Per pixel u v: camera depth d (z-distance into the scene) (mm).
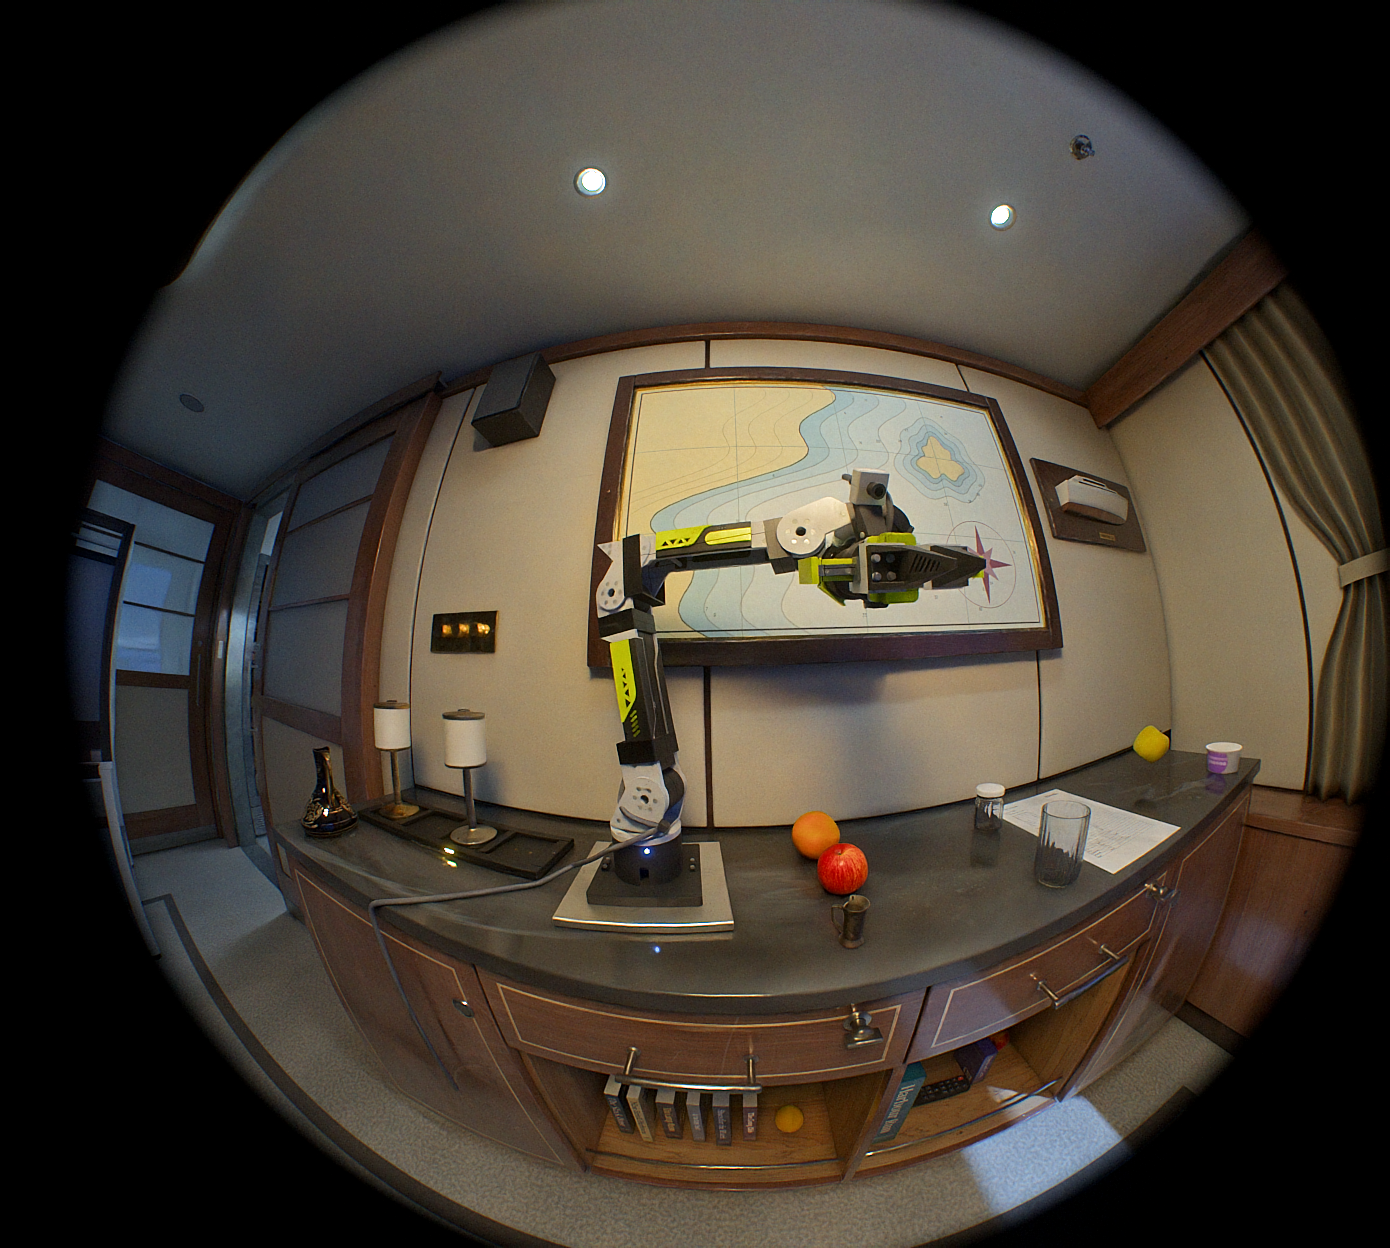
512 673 615
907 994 197
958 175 249
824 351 722
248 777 712
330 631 610
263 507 793
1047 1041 220
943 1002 191
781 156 295
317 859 213
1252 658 274
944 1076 284
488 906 273
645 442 663
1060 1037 201
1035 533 598
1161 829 220
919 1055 175
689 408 674
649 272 582
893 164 271
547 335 723
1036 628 574
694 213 432
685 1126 252
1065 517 622
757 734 588
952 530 617
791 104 180
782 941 269
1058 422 690
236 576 739
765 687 600
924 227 401
